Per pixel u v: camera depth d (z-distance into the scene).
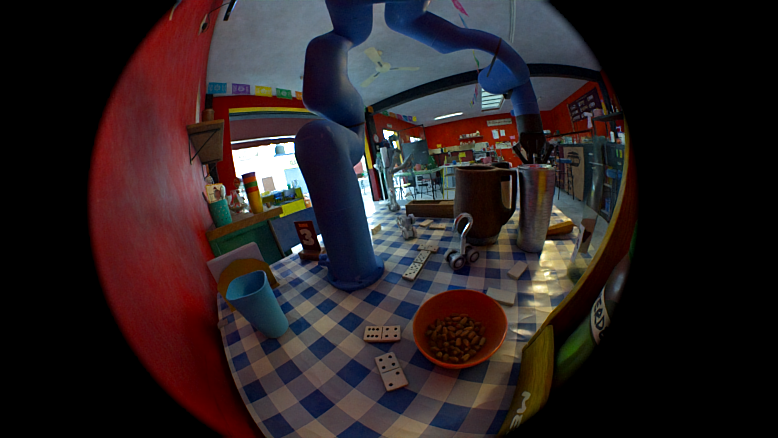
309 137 0.216
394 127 5.204
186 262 0.190
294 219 0.787
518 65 0.126
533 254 0.190
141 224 0.067
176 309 0.080
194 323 0.103
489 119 5.273
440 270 0.264
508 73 0.155
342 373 0.111
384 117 4.745
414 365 0.108
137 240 0.052
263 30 0.747
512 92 0.203
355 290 0.265
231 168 1.776
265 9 0.488
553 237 0.192
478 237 0.285
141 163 0.074
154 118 0.094
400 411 0.055
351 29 0.184
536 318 0.085
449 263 0.275
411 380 0.090
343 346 0.151
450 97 3.530
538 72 1.041
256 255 0.283
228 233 0.562
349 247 0.263
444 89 2.614
